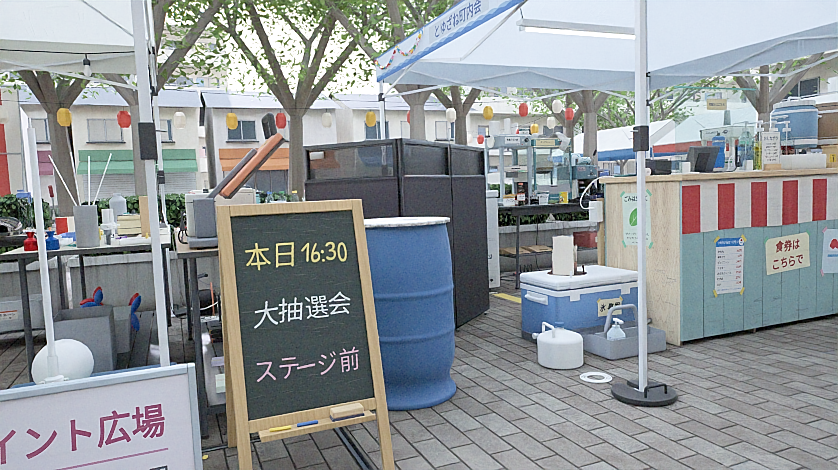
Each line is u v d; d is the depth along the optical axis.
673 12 4.979
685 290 3.025
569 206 5.009
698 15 4.872
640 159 2.292
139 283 4.579
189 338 3.607
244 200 2.450
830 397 2.291
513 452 1.928
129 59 4.231
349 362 1.832
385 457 1.812
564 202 4.983
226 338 1.923
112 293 4.510
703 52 5.399
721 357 2.844
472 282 3.742
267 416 1.715
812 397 2.299
